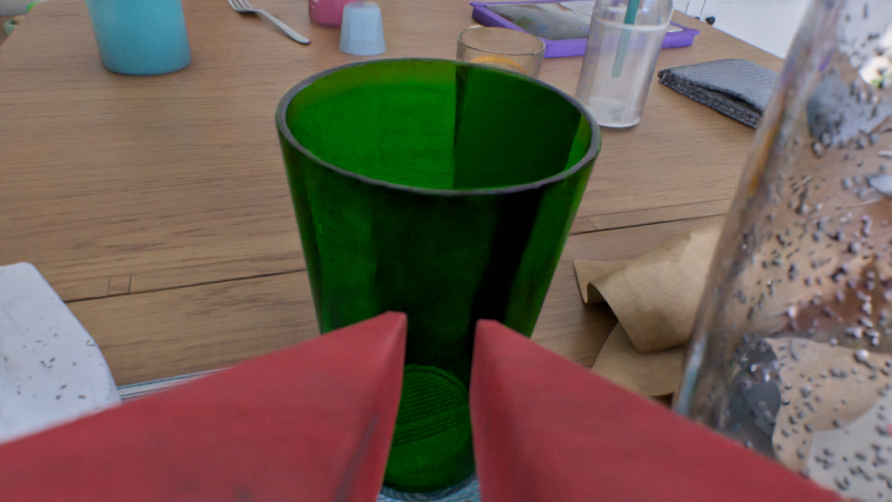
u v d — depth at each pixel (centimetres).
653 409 6.2
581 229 39.7
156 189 39.5
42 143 43.3
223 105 51.1
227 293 31.8
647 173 47.0
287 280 33.1
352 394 5.9
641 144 51.4
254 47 63.6
